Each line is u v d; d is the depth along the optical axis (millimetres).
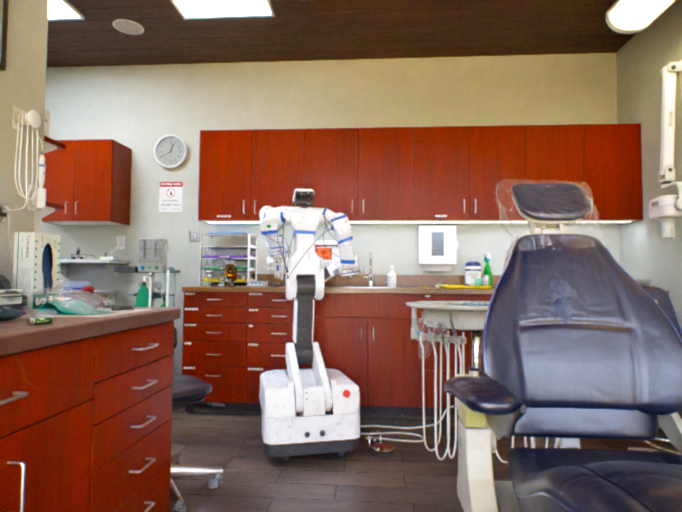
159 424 1540
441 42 3602
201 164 3608
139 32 3482
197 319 3311
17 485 925
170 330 1621
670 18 3061
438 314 2437
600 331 1215
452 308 2218
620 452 1096
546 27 3381
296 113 3911
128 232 3968
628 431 1152
